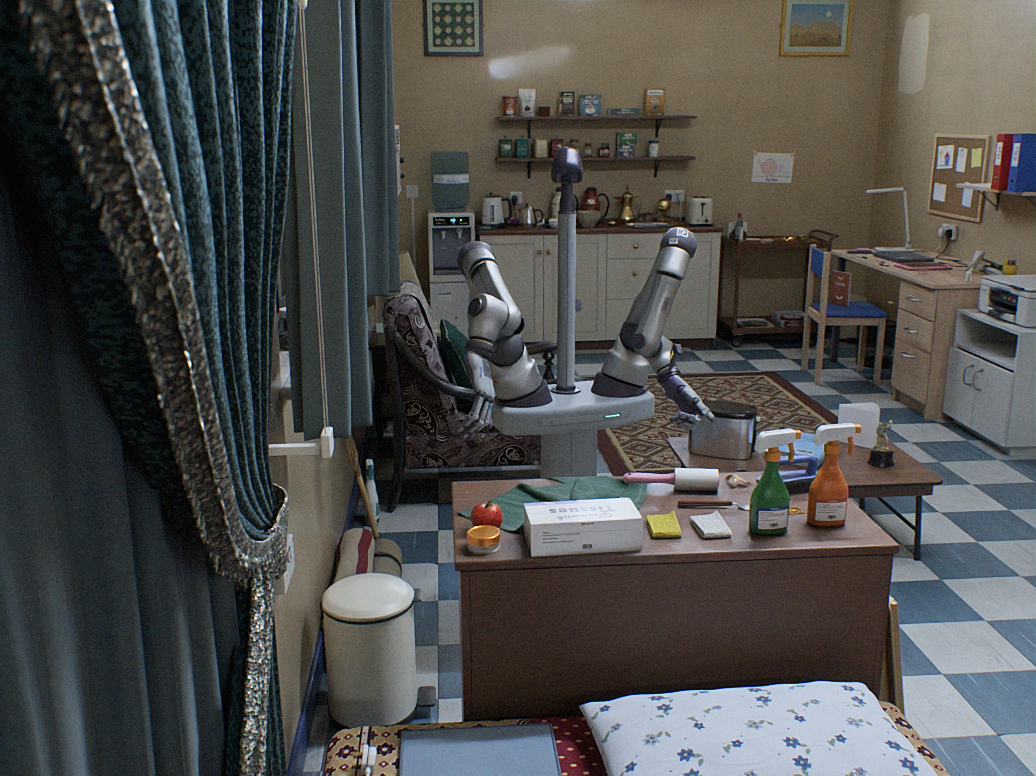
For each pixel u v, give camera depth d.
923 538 3.885
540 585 2.005
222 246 0.903
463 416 4.220
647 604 2.036
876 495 3.588
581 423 2.818
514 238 6.756
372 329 5.550
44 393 0.807
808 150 7.206
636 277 6.895
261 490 1.328
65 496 0.858
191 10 0.749
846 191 7.309
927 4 6.435
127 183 0.578
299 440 2.684
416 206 7.091
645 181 7.173
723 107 7.077
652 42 6.921
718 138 7.133
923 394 5.353
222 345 0.999
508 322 2.253
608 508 2.056
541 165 7.084
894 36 6.910
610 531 2.004
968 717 2.731
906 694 2.841
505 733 1.955
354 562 3.280
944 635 3.161
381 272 3.893
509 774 1.832
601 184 7.154
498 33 6.825
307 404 2.148
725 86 7.040
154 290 0.654
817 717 1.814
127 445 0.945
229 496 0.956
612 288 6.902
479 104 6.940
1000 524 4.014
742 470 3.672
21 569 0.757
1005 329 4.766
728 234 7.175
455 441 4.091
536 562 1.991
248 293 1.173
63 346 0.839
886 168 7.086
